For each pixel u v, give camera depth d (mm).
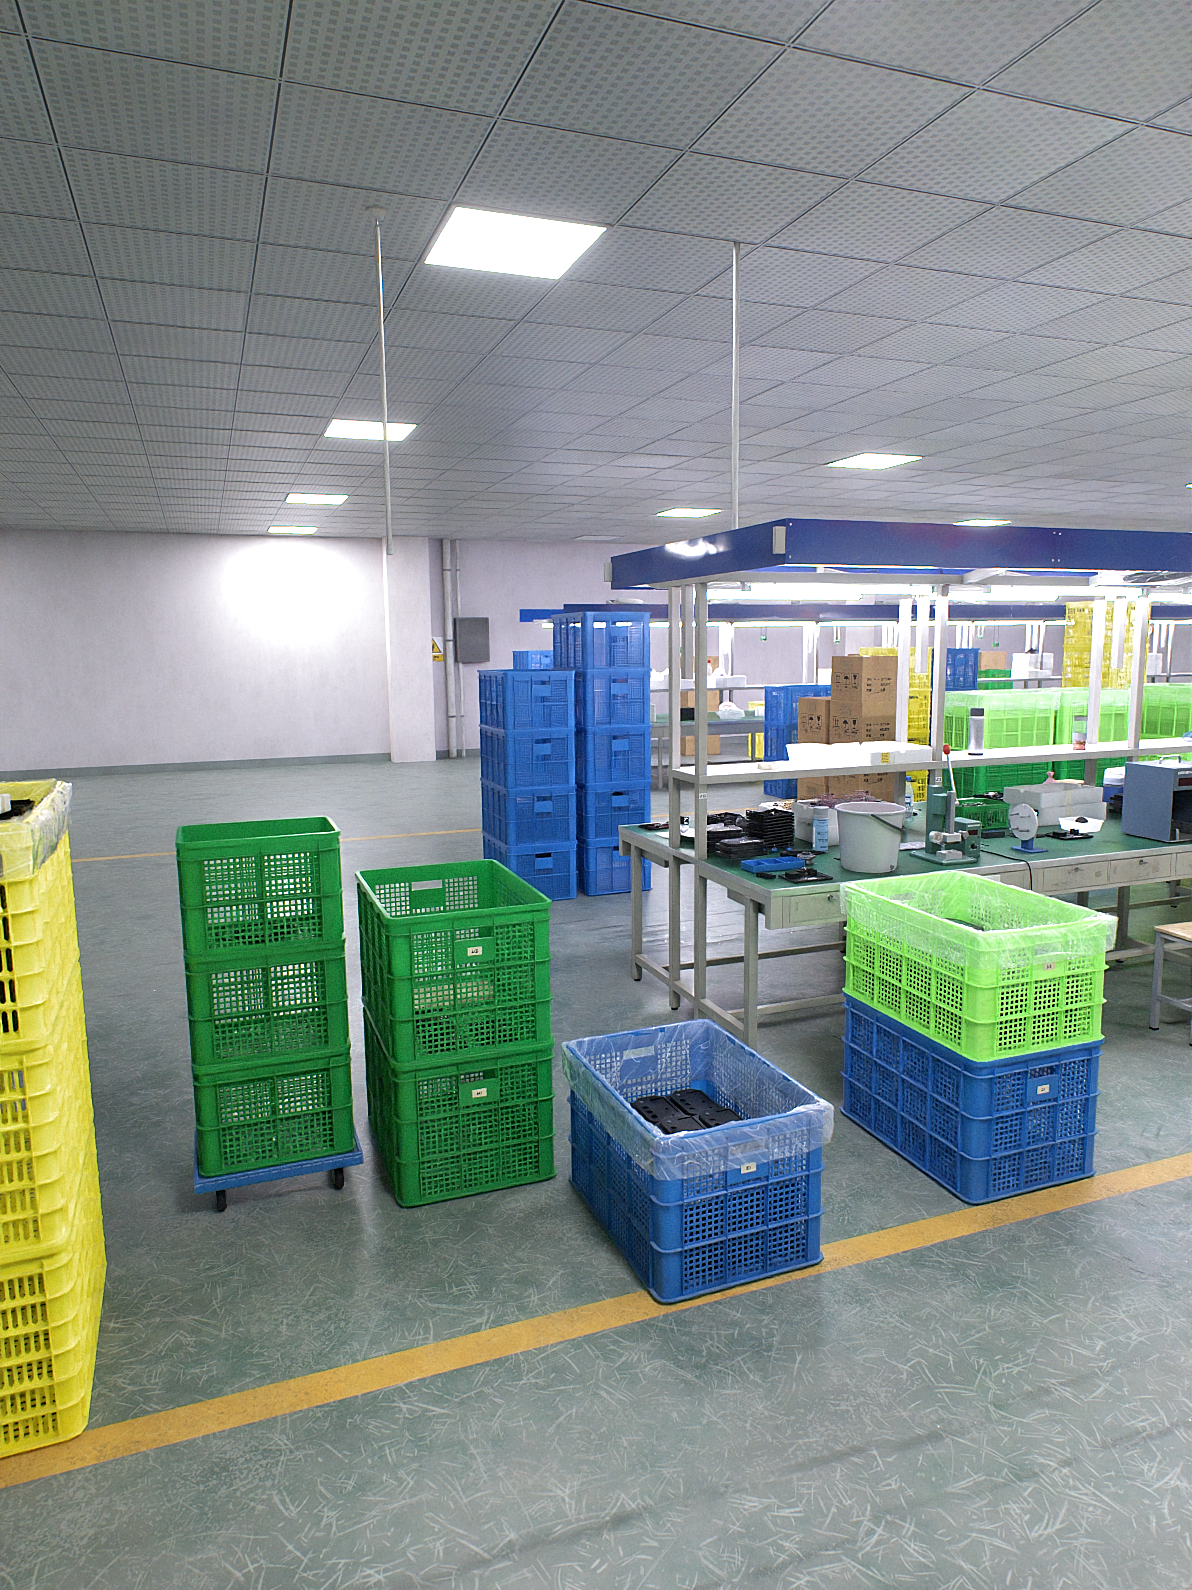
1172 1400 2264
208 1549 1918
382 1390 2322
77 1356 2202
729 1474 2077
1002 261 4155
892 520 13143
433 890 3665
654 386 6119
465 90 2826
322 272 4190
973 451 8364
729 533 3909
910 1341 2464
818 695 11420
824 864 4223
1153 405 6775
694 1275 2627
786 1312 2576
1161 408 6867
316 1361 2419
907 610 4859
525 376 5856
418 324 4884
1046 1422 2205
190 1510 2005
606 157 3225
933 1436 2170
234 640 14028
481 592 15151
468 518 12424
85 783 12857
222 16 2482
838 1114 3648
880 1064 3703
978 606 12904
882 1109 3432
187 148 3136
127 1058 4219
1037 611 13248
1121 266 4226
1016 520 13287
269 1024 3277
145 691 13716
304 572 14234
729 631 12502
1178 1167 3256
